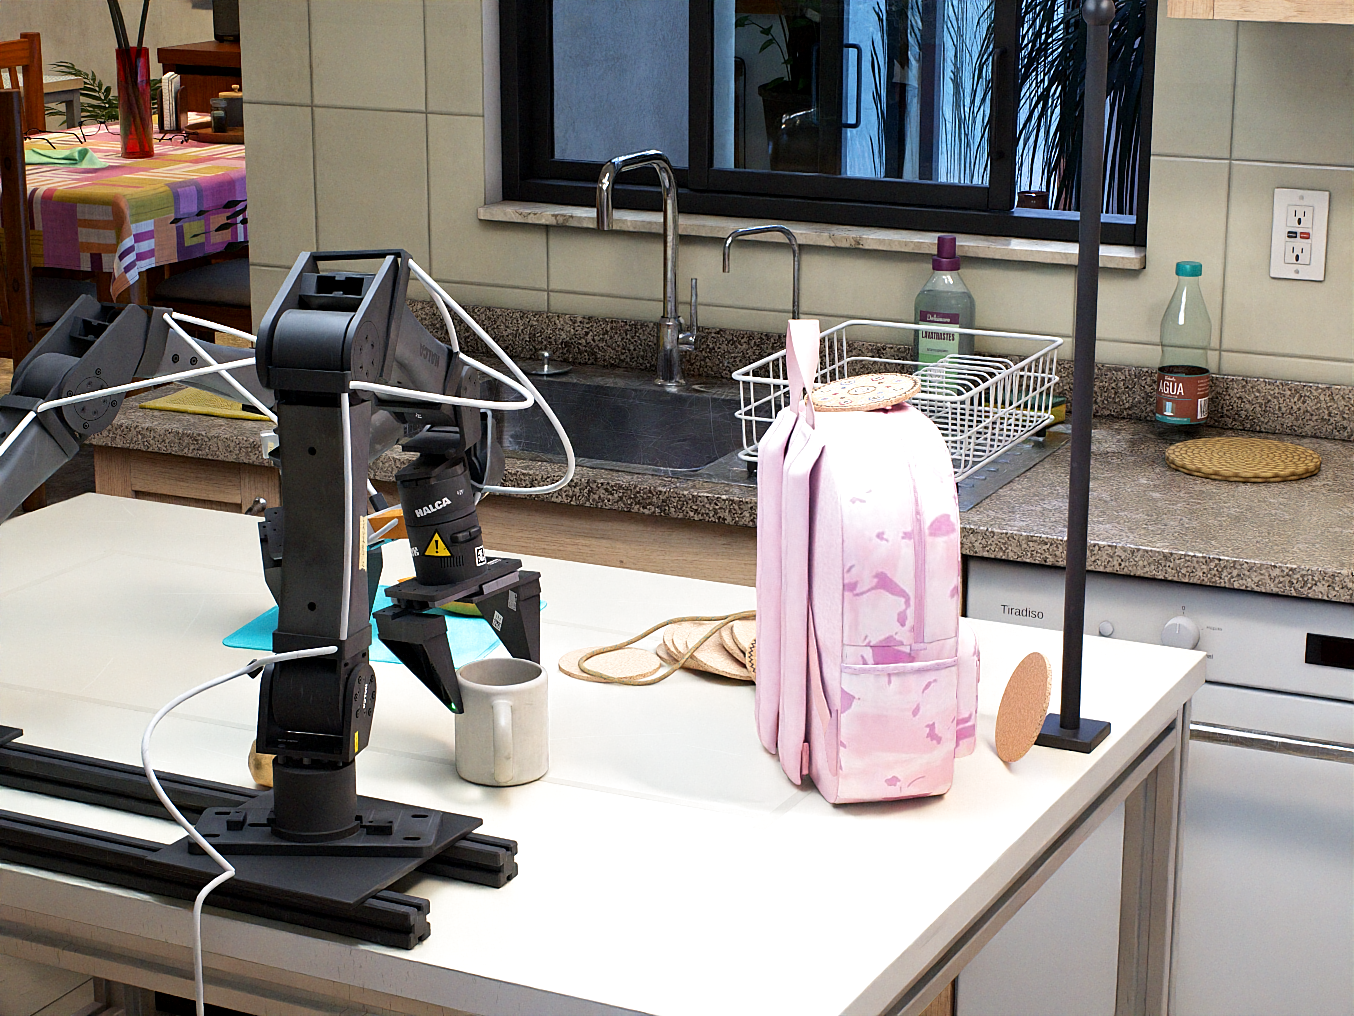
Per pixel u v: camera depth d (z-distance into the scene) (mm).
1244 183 3429
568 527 3292
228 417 3554
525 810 2244
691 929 2008
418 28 3906
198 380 2456
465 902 2057
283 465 2032
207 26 9538
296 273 2057
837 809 2246
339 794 2054
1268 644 2931
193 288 6861
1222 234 3457
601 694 2534
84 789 2256
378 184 3998
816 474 2218
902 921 2022
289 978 2026
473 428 2277
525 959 1956
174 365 2429
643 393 3723
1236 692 2965
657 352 3738
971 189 3663
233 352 2479
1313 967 3001
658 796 2275
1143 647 2675
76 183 6674
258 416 3542
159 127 7657
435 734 2426
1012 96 3607
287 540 2045
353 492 2028
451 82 3903
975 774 2327
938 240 3538
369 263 4038
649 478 3241
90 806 2252
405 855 2048
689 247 3797
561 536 3299
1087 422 2330
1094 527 3024
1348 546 2948
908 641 2192
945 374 3348
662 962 1951
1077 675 2391
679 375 3737
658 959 1956
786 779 2315
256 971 2039
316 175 4042
